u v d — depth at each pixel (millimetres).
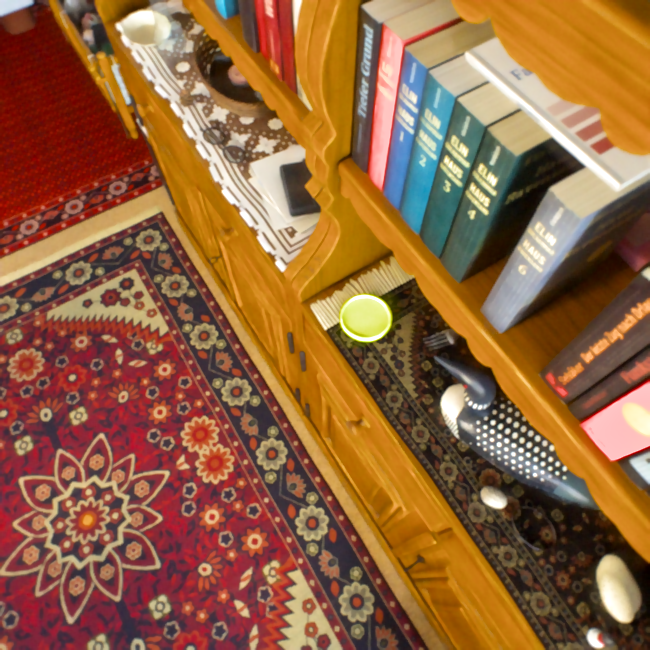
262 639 1335
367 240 838
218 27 761
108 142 2113
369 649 1325
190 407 1612
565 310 539
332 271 855
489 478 748
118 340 1716
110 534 1449
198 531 1452
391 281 899
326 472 1527
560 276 469
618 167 373
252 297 1249
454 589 897
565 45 298
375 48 479
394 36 447
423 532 930
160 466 1532
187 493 1498
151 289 1803
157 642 1333
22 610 1367
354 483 1329
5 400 1625
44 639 1337
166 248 1879
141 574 1404
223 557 1422
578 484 698
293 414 1606
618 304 373
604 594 661
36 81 2277
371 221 645
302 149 1026
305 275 840
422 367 826
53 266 1847
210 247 1501
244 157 1019
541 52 314
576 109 400
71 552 1429
